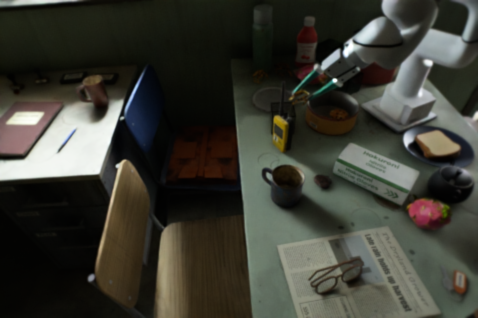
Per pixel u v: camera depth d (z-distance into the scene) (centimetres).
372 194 86.4
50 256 140.8
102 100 122.7
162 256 108.8
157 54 145.4
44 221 121.2
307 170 94.2
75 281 151.1
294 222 81.7
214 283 100.9
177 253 109.3
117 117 119.4
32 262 159.8
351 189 88.1
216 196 182.4
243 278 101.5
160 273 104.4
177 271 104.6
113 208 78.6
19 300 146.3
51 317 139.9
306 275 71.2
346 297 67.2
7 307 144.4
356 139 102.3
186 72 152.4
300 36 127.4
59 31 136.5
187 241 112.4
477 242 74.6
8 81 145.0
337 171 90.3
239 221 116.9
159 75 153.2
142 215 95.5
